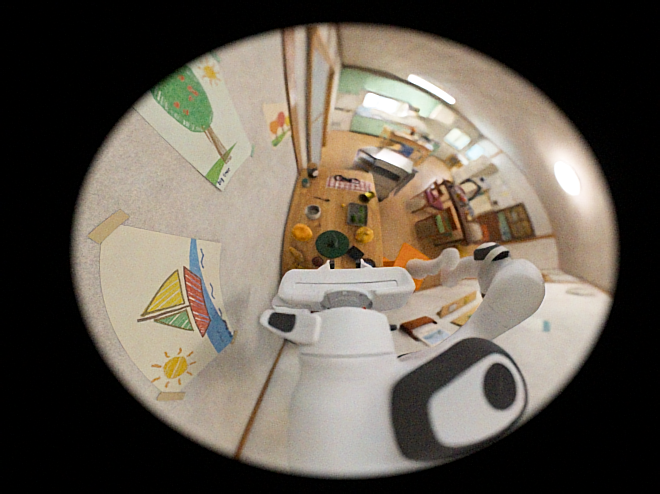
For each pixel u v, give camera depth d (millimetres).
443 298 1094
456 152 2309
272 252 521
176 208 61
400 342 471
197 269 117
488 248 172
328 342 58
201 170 77
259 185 306
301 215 715
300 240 633
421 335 477
